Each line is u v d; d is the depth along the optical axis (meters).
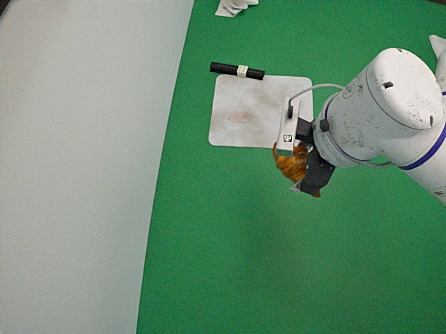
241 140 0.847
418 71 0.258
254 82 0.906
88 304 0.491
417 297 0.636
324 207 0.756
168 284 0.744
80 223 0.473
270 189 0.792
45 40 0.346
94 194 0.516
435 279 0.641
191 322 0.704
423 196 0.721
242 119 0.868
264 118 0.860
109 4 0.494
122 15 0.550
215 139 0.859
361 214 0.734
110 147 0.567
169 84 0.892
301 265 0.716
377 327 0.631
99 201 0.535
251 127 0.856
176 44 0.922
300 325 0.665
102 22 0.482
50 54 0.362
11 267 0.309
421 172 0.288
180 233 0.786
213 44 0.985
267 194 0.789
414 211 0.712
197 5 1.068
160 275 0.755
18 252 0.324
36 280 0.356
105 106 0.534
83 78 0.452
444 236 0.674
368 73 0.269
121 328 0.624
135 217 0.706
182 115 0.905
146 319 0.719
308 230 0.742
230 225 0.775
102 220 0.548
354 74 0.875
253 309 0.696
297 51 0.931
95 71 0.485
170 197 0.823
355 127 0.306
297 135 0.414
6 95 0.293
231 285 0.723
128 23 0.582
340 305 0.667
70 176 0.441
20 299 0.319
